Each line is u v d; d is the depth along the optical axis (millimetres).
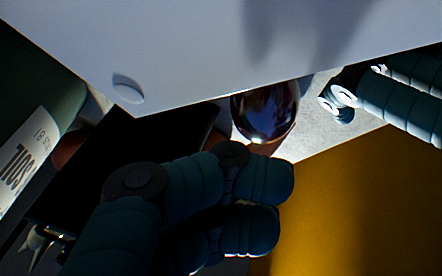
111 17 89
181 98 110
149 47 95
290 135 337
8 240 1240
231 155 101
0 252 1207
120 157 259
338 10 72
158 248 85
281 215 1119
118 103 121
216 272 1860
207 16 82
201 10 81
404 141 1202
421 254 916
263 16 78
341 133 316
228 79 97
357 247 924
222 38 86
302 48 82
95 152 255
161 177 85
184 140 287
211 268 1856
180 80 103
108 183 79
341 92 134
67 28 96
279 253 1009
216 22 82
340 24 75
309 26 77
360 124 300
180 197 85
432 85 127
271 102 217
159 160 268
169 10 83
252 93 218
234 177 97
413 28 71
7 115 258
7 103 259
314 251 949
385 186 1058
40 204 220
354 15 72
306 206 1075
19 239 1456
